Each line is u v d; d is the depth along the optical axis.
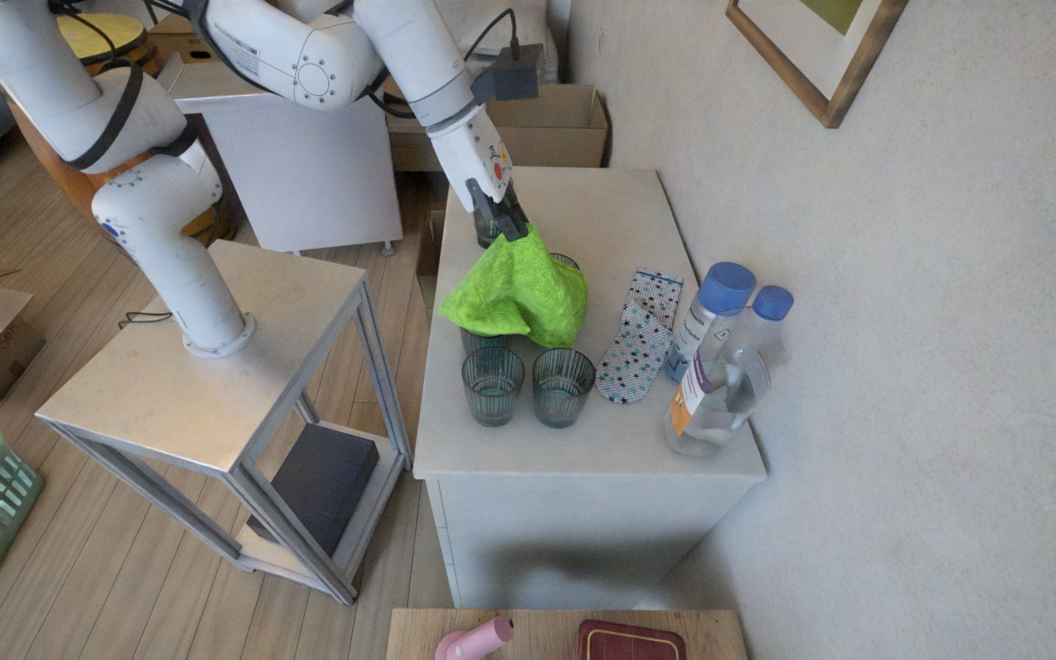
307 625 1.372
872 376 0.500
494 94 0.502
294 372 0.849
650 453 0.678
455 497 0.733
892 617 0.470
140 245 0.684
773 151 0.687
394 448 1.555
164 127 0.665
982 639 0.382
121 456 0.926
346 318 0.990
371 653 1.332
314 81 0.464
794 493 0.628
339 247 2.429
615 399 0.729
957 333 0.408
